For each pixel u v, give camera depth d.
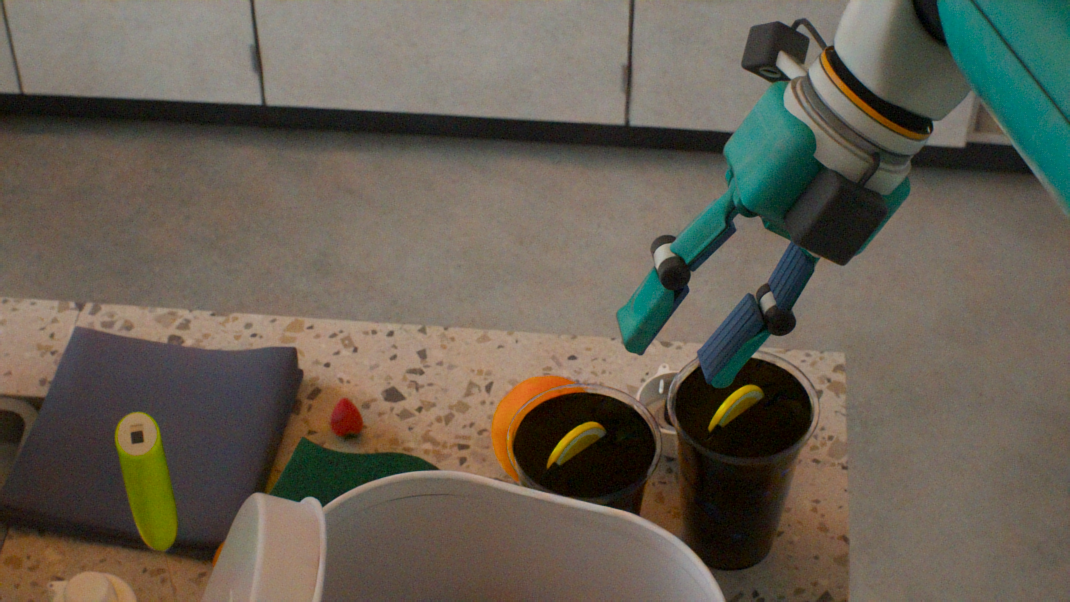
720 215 0.918
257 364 1.432
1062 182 0.761
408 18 2.767
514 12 2.743
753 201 0.891
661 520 1.367
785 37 0.970
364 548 1.146
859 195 0.872
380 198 2.917
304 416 1.434
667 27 2.738
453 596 1.200
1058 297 2.776
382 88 2.864
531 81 2.830
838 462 1.403
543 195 2.922
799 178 0.886
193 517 1.344
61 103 3.030
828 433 1.422
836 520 1.367
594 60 2.792
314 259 2.827
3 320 1.500
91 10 2.803
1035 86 0.774
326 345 1.483
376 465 1.368
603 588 1.152
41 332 1.492
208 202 2.912
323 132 3.022
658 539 1.093
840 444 1.415
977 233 2.868
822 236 0.881
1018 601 2.405
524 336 1.490
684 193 2.926
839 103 0.871
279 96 2.892
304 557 1.037
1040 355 2.697
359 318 2.746
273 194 2.924
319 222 2.881
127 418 1.155
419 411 1.437
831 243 0.884
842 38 0.872
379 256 2.832
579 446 1.235
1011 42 0.789
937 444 2.585
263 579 1.018
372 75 2.848
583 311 2.756
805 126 0.877
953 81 0.878
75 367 1.440
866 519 2.498
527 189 2.931
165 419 1.407
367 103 2.887
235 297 2.774
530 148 2.996
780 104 0.895
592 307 2.761
